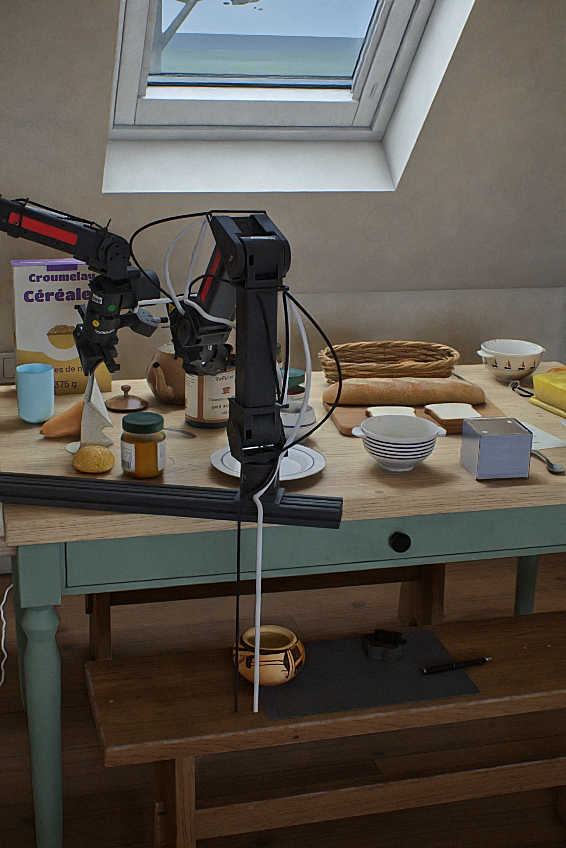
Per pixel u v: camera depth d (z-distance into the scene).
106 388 2.489
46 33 2.371
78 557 1.912
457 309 3.482
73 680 2.835
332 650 2.084
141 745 1.800
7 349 3.190
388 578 2.987
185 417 2.309
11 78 2.460
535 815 2.388
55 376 2.448
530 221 3.219
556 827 2.353
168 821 1.973
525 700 1.964
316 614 3.191
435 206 3.090
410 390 2.379
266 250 1.748
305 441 2.219
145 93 2.814
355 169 3.013
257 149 2.983
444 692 1.961
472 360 3.545
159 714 1.878
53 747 1.992
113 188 2.837
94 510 1.881
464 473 2.085
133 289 2.024
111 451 2.144
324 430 2.290
